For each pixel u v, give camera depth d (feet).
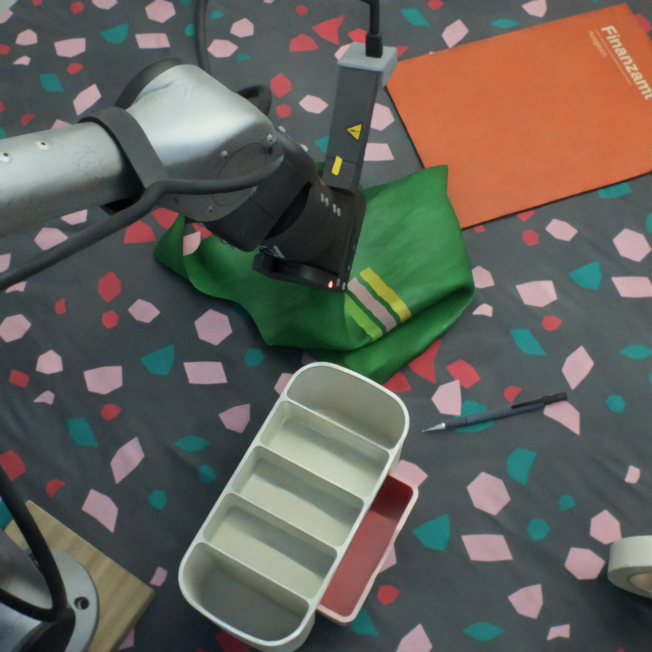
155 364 2.851
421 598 2.516
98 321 2.924
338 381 2.565
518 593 2.513
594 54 3.338
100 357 2.867
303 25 3.462
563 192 3.070
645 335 2.849
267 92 1.723
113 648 2.430
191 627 2.497
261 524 2.418
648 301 2.901
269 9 3.504
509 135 3.181
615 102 3.236
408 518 2.616
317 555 2.378
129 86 1.548
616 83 3.275
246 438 2.736
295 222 1.915
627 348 2.831
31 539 1.261
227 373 2.831
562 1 3.486
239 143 1.517
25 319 2.935
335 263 2.232
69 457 2.724
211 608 2.512
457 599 2.511
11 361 2.870
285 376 2.821
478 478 2.662
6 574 2.007
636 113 3.212
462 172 3.117
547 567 2.542
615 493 2.630
